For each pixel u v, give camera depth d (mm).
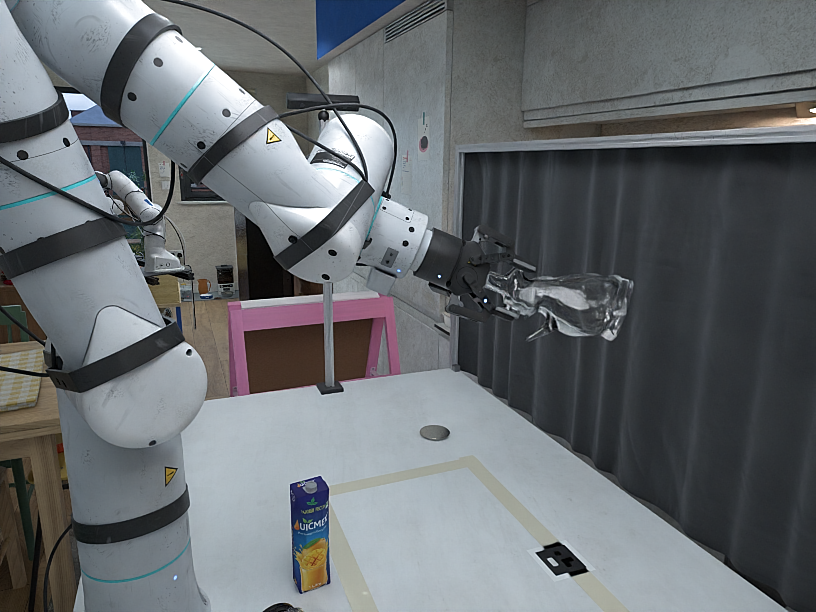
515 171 1349
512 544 915
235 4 3539
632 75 1518
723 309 850
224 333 4994
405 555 886
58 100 496
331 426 1315
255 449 1206
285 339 2039
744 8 1212
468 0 1849
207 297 6204
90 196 517
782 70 1145
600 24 1613
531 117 1974
